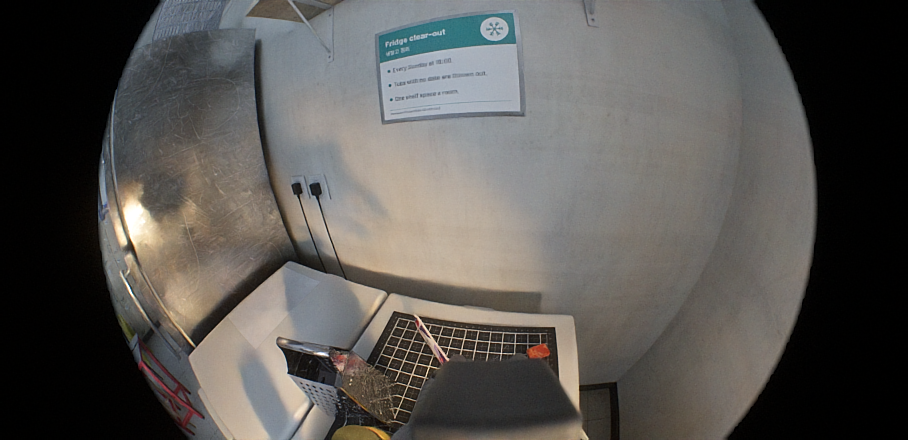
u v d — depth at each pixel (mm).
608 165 397
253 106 495
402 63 415
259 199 575
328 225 689
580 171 420
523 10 315
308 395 183
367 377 228
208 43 225
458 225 549
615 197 417
